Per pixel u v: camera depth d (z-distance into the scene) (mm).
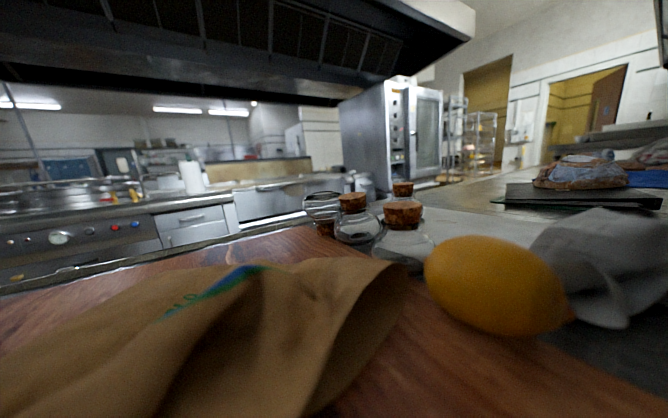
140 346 126
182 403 125
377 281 234
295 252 343
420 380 132
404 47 2518
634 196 424
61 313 231
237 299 159
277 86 2369
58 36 1317
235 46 1756
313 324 168
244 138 9342
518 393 121
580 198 457
